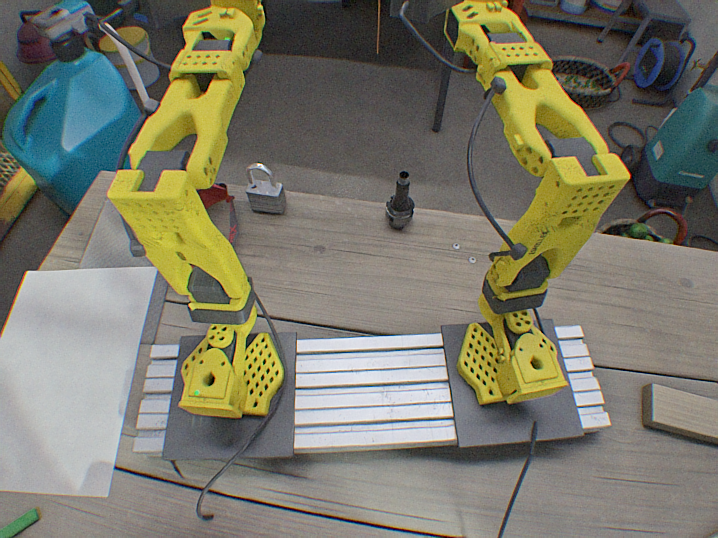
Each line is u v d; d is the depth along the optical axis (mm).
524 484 419
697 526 390
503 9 357
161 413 420
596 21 2468
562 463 429
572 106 295
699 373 479
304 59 2360
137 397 466
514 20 351
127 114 1328
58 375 477
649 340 503
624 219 1584
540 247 309
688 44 2087
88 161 1279
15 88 1597
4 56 1937
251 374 418
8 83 1558
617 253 573
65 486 412
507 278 348
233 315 371
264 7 2546
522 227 305
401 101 2149
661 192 1687
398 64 2332
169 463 429
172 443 397
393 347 458
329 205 616
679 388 470
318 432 417
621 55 2446
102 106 1267
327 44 2446
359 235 587
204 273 351
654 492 410
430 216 606
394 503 411
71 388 469
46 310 523
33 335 504
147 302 528
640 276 553
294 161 1913
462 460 433
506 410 416
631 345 500
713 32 1875
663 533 389
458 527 399
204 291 346
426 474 426
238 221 601
